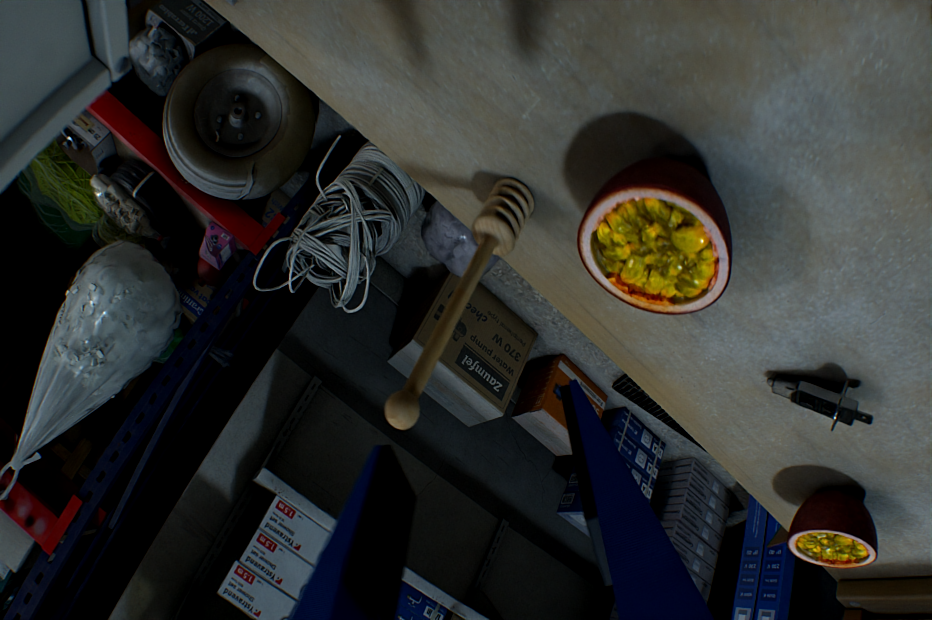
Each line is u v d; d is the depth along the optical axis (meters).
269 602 1.147
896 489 0.235
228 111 1.240
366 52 0.205
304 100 1.278
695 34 0.140
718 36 0.136
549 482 1.912
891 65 0.113
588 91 0.173
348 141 1.449
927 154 0.123
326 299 1.694
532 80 0.180
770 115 0.145
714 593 2.060
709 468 1.800
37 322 1.464
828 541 0.250
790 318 0.198
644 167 0.158
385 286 1.800
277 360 1.564
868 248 0.156
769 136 0.150
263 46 0.229
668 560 0.054
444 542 1.658
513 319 1.672
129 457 1.032
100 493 0.959
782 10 0.121
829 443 0.239
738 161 0.162
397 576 0.086
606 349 0.277
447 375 1.535
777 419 0.247
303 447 1.531
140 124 1.198
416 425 1.726
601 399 1.756
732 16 0.130
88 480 0.953
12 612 0.796
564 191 0.212
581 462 0.075
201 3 1.247
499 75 0.185
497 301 1.661
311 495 1.502
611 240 0.176
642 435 1.779
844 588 0.330
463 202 0.247
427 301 1.671
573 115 0.183
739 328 0.217
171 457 1.683
